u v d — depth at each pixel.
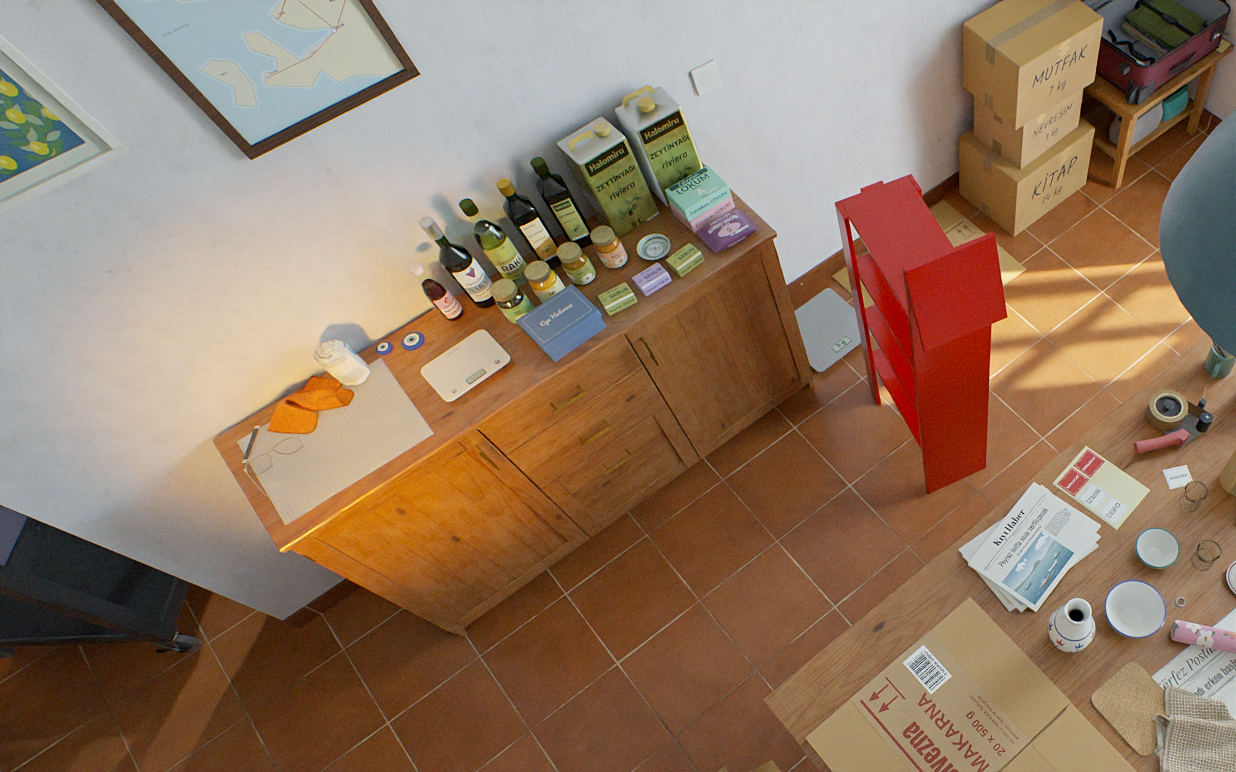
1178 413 2.293
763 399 3.082
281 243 2.022
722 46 2.460
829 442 3.173
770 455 3.151
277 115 1.835
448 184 2.196
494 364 2.283
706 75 2.478
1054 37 2.952
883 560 2.971
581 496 2.758
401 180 2.109
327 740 2.725
